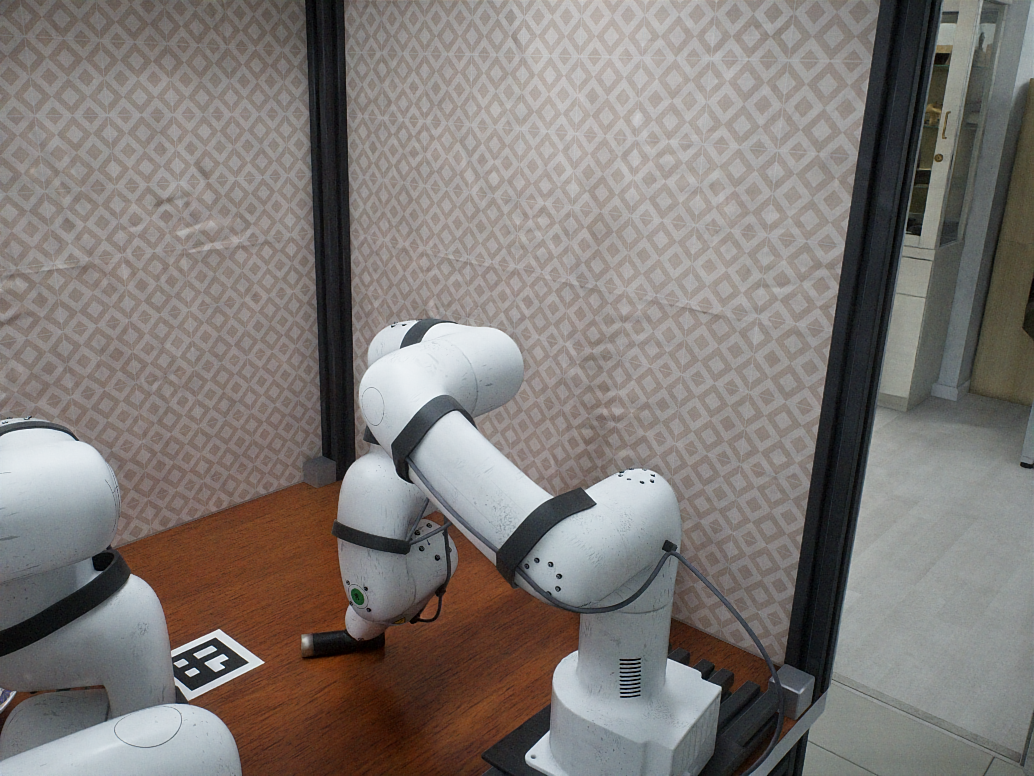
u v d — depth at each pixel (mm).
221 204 1291
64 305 1160
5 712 961
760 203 971
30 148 1087
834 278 936
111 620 658
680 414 1096
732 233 1000
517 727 896
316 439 1521
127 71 1151
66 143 1116
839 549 959
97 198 1160
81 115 1122
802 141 927
